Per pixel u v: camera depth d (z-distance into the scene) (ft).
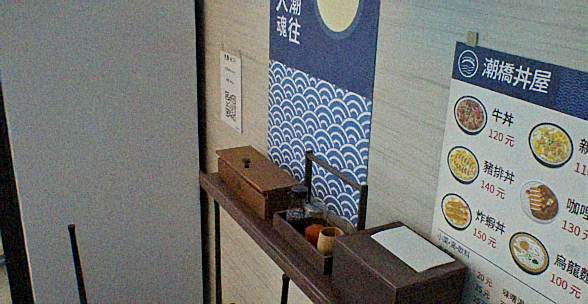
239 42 5.045
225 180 4.605
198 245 6.514
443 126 2.950
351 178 3.768
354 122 3.643
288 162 4.534
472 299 2.936
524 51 2.447
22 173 5.328
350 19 3.517
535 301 2.581
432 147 3.046
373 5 3.298
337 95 3.771
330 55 3.774
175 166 6.056
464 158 2.841
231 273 6.097
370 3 3.320
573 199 2.334
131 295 6.307
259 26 4.651
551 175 2.410
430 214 3.139
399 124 3.261
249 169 4.298
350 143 3.718
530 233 2.551
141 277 6.294
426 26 2.951
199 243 6.511
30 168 5.348
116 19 5.284
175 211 6.231
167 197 6.130
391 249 2.998
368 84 3.453
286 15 4.216
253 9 4.703
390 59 3.247
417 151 3.158
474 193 2.816
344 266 3.039
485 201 2.760
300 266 3.495
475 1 2.642
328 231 3.559
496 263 2.756
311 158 3.810
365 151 3.583
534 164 2.478
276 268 5.053
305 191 3.733
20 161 5.285
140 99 5.640
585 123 2.238
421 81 3.046
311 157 3.811
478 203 2.803
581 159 2.276
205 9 5.648
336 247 3.084
